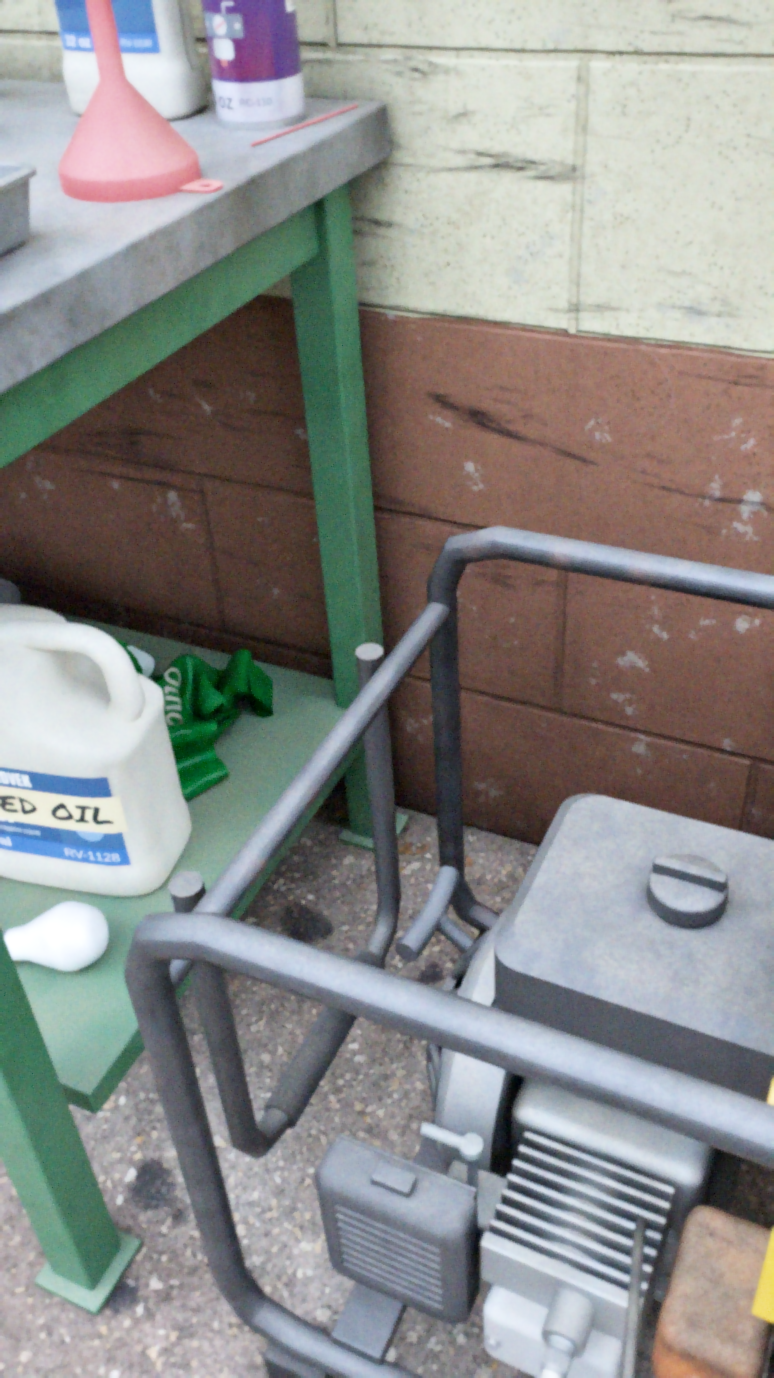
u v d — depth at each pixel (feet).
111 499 4.360
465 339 3.374
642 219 2.978
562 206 3.043
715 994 2.304
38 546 4.688
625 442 3.349
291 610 4.299
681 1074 1.715
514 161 3.029
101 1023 3.144
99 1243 3.190
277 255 2.961
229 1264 2.745
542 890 2.534
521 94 2.929
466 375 3.439
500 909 4.237
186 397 3.930
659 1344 2.362
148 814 3.352
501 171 3.057
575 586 3.707
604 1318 2.440
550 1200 2.573
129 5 2.841
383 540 3.927
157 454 4.133
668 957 2.379
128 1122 3.646
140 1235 3.366
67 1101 3.060
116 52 2.402
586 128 2.910
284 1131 3.115
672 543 3.473
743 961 2.362
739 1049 2.260
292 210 2.745
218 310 2.779
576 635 3.817
